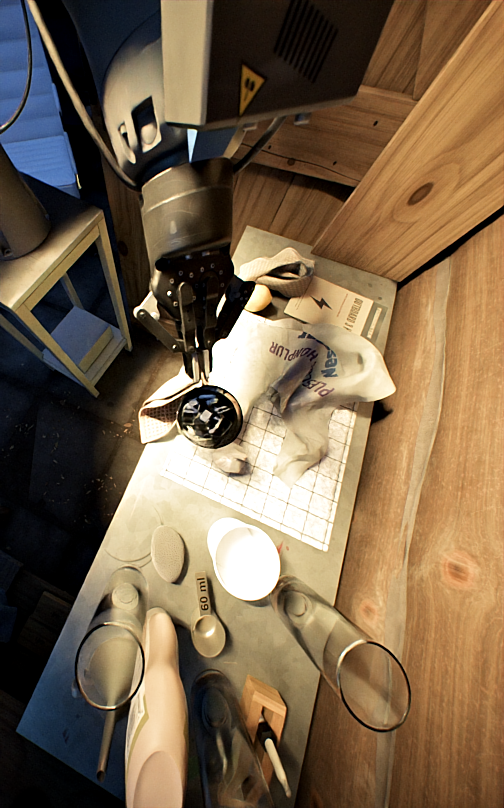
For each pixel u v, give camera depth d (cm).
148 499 38.1
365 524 36.7
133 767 16.9
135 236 81.1
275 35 6.3
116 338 116.7
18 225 50.7
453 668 22.5
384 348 45.8
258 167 52.4
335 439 40.4
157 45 9.9
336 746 28.7
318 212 56.0
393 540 32.6
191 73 7.0
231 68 6.5
